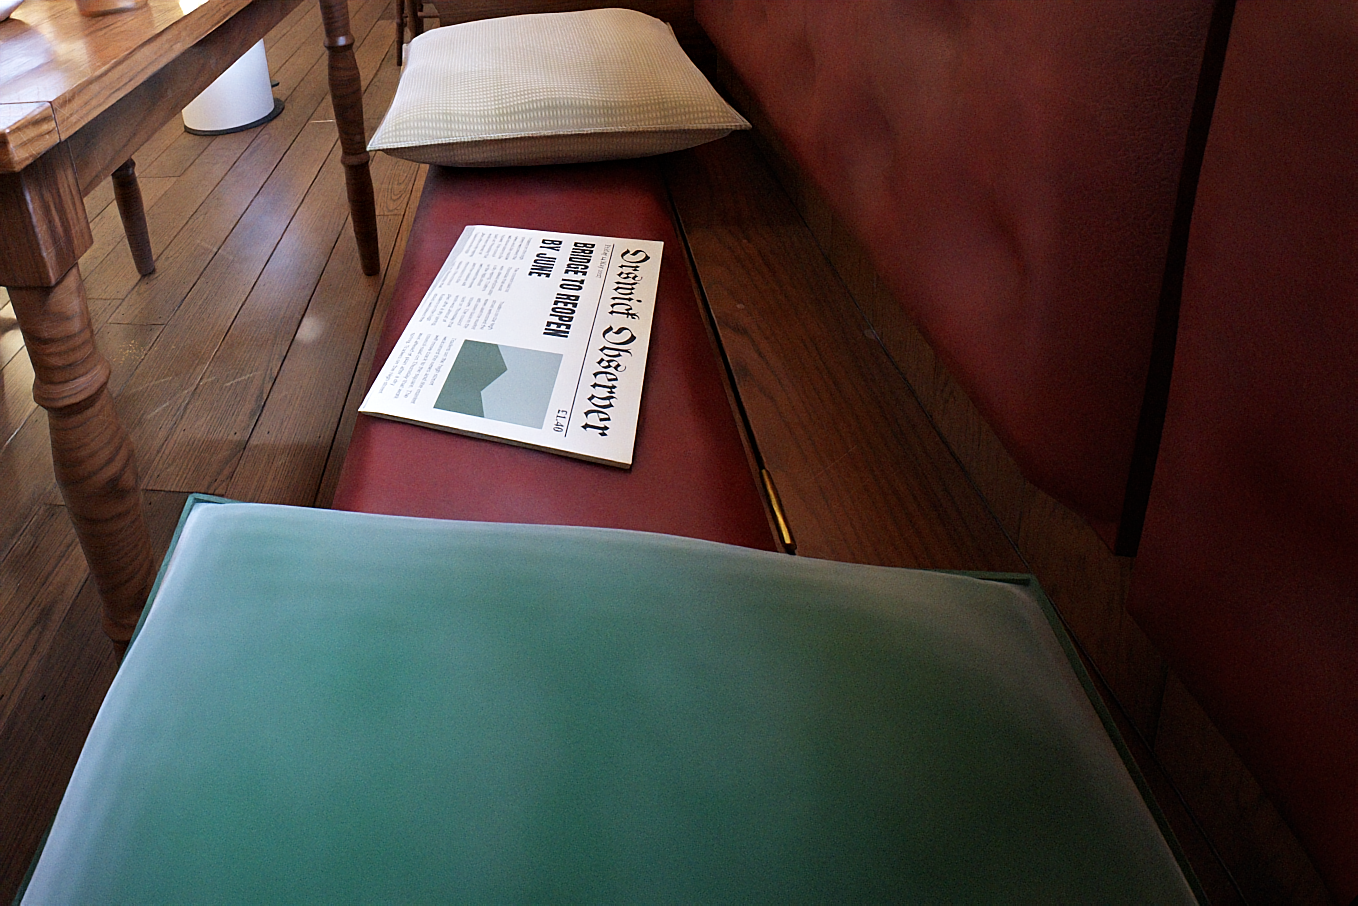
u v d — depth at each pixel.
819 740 0.270
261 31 1.088
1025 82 0.378
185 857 0.261
